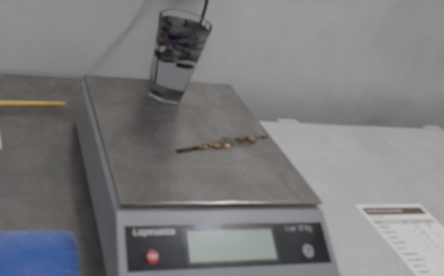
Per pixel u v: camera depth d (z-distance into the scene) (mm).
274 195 614
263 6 1010
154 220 557
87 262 579
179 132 704
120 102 749
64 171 720
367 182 894
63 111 866
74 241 597
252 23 1023
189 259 544
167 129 705
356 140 1029
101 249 601
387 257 725
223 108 794
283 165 678
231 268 552
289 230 595
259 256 568
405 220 813
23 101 844
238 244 568
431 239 781
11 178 685
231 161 663
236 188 612
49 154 750
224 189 606
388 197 864
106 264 564
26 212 633
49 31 935
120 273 517
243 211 592
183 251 547
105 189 600
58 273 552
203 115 761
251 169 655
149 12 961
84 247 599
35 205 647
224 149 686
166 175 609
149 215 558
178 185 596
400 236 773
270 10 1018
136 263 526
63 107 878
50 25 930
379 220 800
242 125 756
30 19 916
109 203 577
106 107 728
